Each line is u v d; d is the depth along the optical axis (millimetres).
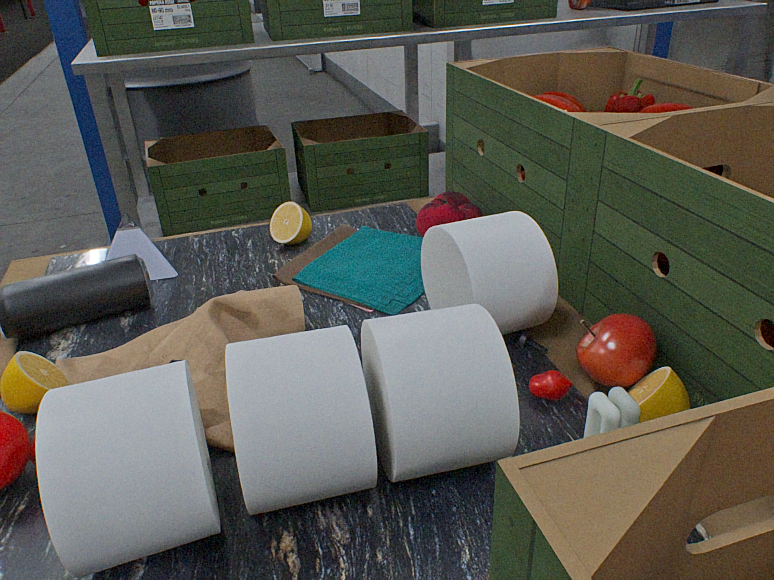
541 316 655
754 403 268
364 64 4029
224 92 2365
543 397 592
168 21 1598
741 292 498
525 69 1028
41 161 3340
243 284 828
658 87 960
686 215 541
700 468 278
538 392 592
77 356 697
